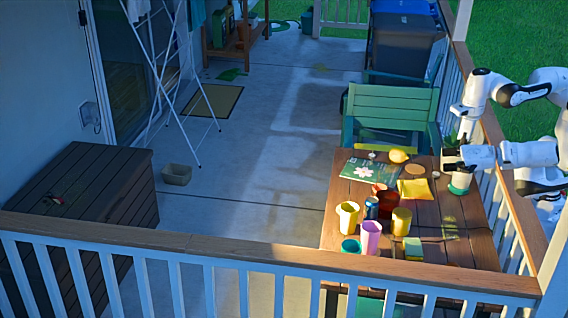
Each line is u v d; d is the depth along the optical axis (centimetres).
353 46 641.0
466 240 213.4
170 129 441.5
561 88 209.9
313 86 530.2
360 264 173.4
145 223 309.5
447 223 222.8
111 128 372.5
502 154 160.4
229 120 459.1
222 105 484.3
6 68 253.5
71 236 183.7
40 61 280.1
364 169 257.7
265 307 272.7
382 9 447.4
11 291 225.7
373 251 201.6
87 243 187.7
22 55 264.8
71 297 233.1
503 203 225.7
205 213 341.1
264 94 510.0
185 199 354.2
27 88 271.9
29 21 267.2
